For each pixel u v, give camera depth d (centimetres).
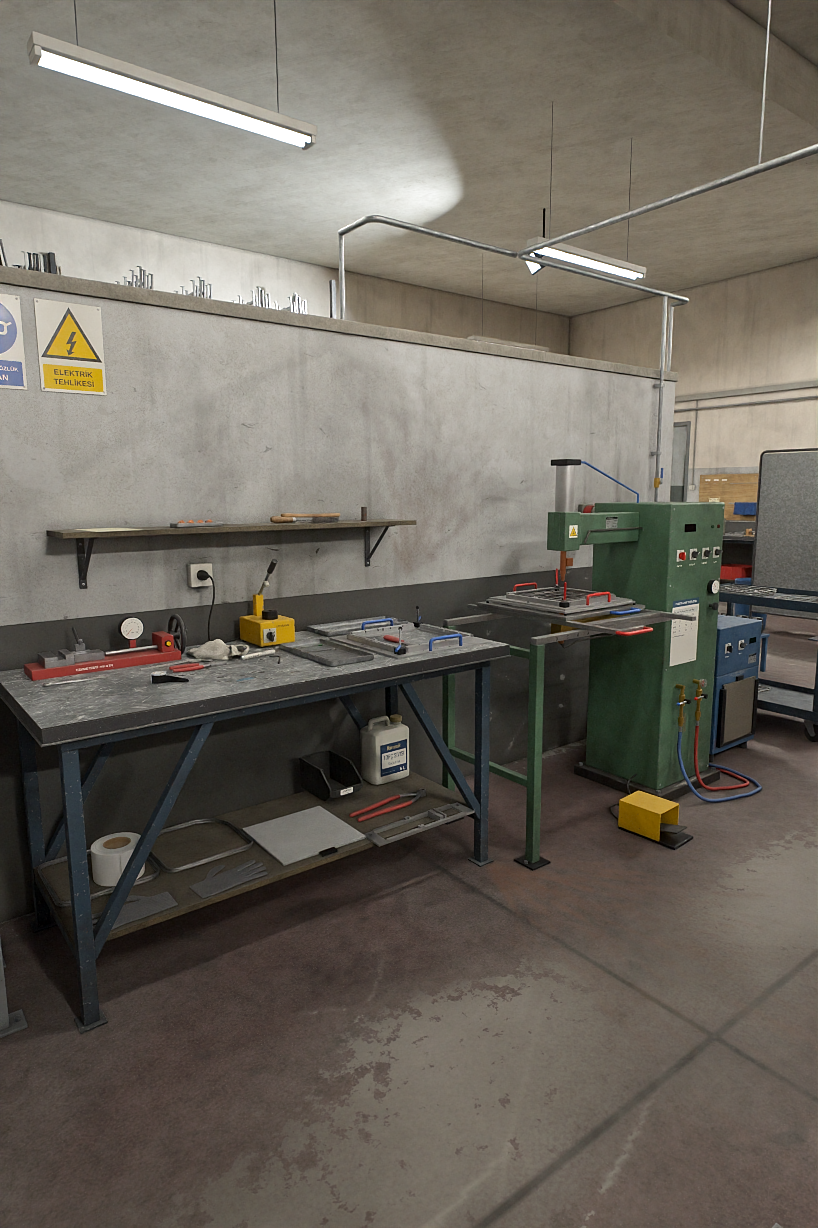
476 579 360.8
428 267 900.4
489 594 367.4
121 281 757.4
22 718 197.6
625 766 354.5
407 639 283.3
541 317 1123.5
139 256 764.9
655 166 623.1
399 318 968.2
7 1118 170.6
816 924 244.8
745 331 944.3
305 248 827.5
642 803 308.9
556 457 384.5
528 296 1037.4
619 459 415.8
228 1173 156.5
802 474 676.2
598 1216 146.8
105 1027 199.5
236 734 292.7
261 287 848.8
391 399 317.6
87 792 249.0
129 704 198.3
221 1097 176.2
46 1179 155.4
